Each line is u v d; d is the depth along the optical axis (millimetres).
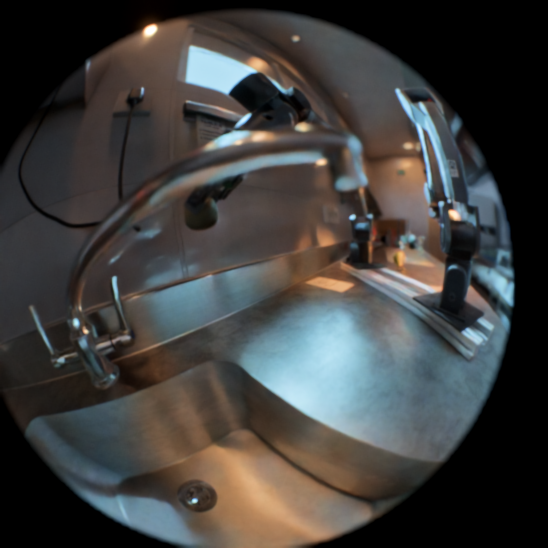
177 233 274
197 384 202
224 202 327
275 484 126
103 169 158
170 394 175
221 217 328
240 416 252
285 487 115
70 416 67
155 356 220
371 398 98
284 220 462
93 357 133
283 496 94
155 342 249
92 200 161
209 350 233
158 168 224
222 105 263
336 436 83
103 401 113
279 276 443
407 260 576
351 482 57
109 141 144
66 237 141
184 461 179
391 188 2284
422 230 1962
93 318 175
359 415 87
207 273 321
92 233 84
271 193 415
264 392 163
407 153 1461
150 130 188
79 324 127
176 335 275
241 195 352
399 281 320
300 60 417
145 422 147
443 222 101
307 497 79
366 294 328
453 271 91
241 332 275
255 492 112
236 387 221
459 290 81
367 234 434
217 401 229
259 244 407
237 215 353
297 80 510
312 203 568
